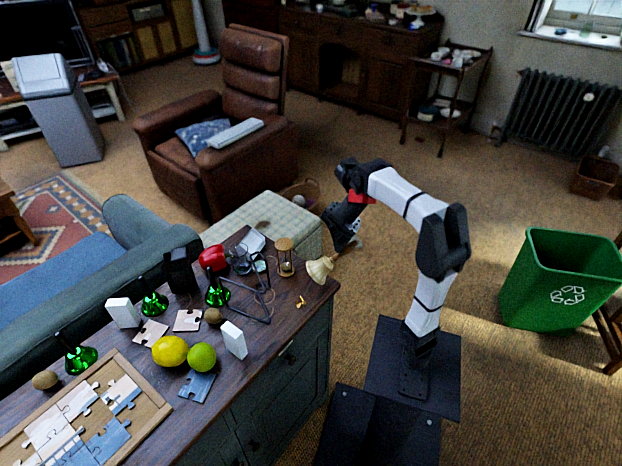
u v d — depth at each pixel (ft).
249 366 2.964
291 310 3.361
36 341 3.156
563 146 9.754
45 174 10.070
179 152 8.113
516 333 6.257
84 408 2.702
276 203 6.787
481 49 10.100
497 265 7.410
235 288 3.559
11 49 10.829
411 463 4.807
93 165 10.385
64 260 5.675
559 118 9.477
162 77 15.446
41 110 9.175
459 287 7.006
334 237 3.168
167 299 3.447
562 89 9.106
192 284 3.467
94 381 2.873
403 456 4.868
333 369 5.820
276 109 8.326
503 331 6.289
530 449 4.947
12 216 7.328
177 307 3.401
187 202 8.063
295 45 12.654
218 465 3.316
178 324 3.242
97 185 9.654
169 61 16.957
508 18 9.521
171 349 2.842
